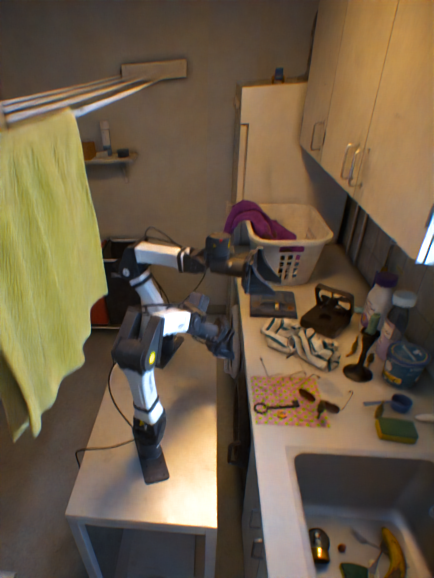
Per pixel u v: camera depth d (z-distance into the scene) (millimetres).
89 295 671
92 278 680
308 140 1735
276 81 2013
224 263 1121
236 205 1982
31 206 421
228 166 2630
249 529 1423
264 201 2120
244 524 1609
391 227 924
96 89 2453
